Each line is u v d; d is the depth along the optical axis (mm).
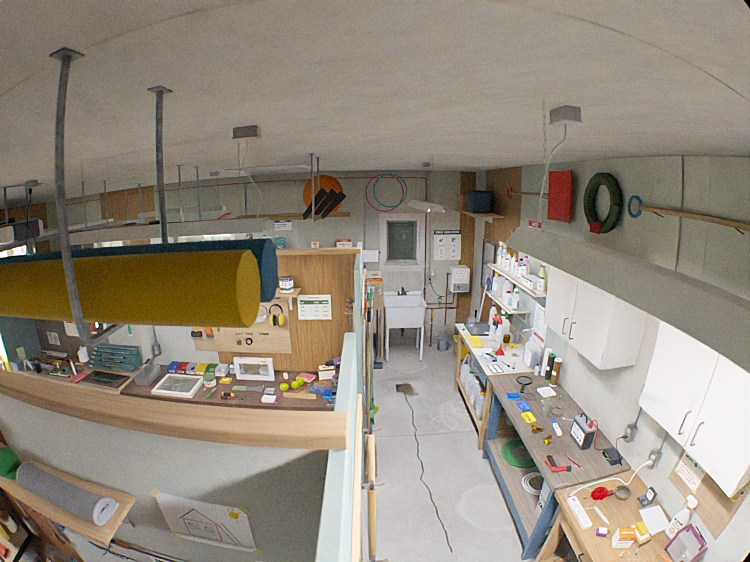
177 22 403
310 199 5145
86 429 731
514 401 2567
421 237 5337
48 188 2513
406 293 5504
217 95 842
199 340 3092
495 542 2145
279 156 2638
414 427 3692
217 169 3427
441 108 1112
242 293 543
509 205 3899
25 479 630
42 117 636
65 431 740
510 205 3869
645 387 1357
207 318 534
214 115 1072
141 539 854
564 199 2634
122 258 548
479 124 1362
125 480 773
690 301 380
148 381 2763
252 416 737
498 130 1469
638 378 1741
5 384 697
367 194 5199
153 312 530
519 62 618
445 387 4477
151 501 790
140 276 519
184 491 770
